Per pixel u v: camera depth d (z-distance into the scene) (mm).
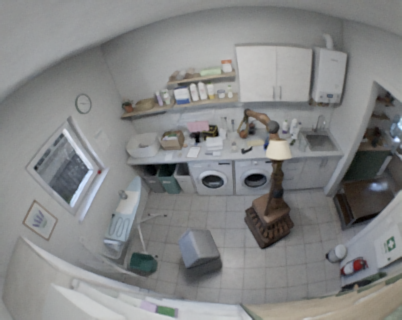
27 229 898
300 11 1110
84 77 1598
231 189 2675
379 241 796
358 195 1698
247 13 1317
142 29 1589
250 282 1782
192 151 2383
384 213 870
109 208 2097
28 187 980
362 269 1007
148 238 2531
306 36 1322
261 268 1878
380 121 1687
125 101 2418
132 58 1894
